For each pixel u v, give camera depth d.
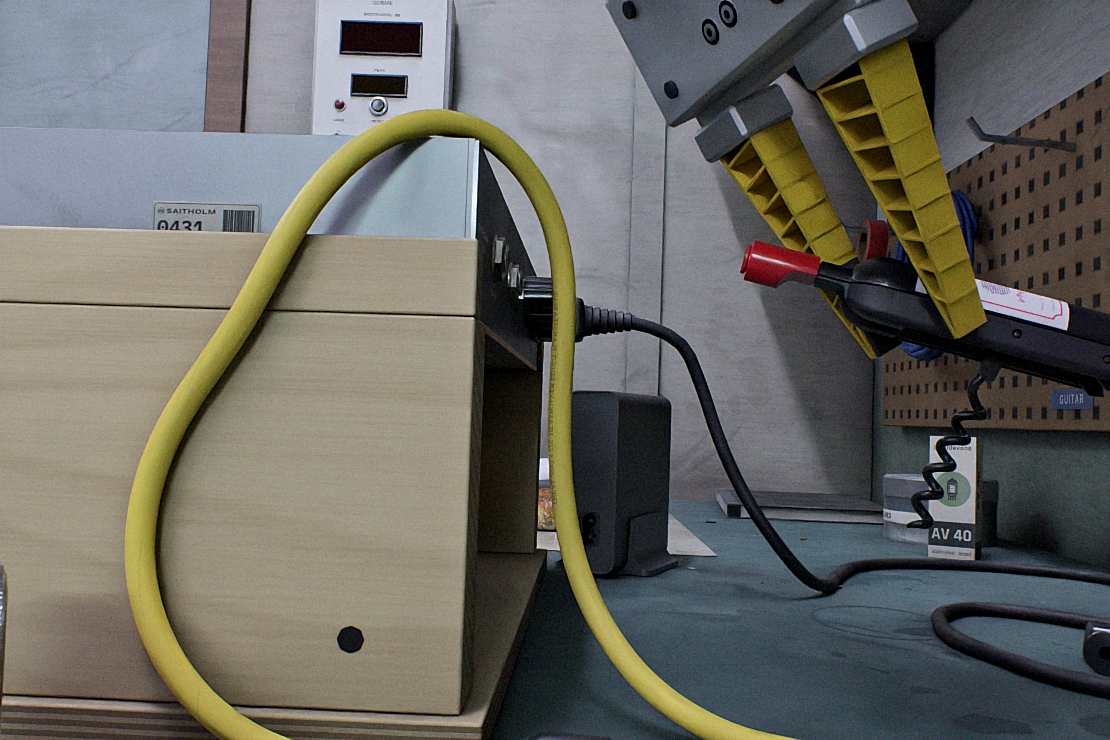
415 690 0.262
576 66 1.287
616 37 1.289
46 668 0.266
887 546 0.777
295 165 0.287
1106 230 0.695
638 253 1.267
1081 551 0.754
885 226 1.084
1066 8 0.805
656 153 1.273
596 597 0.303
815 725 0.307
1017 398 0.822
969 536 0.711
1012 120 0.897
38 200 0.289
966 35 1.008
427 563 0.263
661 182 1.271
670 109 0.358
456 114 0.287
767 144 0.341
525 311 0.432
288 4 1.293
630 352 1.261
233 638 0.264
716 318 1.270
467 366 0.266
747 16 0.302
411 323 0.267
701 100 0.341
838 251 0.344
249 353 0.268
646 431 0.619
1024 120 0.873
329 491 0.265
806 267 0.326
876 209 1.277
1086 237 0.722
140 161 0.288
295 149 0.287
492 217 0.326
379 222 0.285
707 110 0.358
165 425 0.260
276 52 1.290
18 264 0.272
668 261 1.274
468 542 0.267
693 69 0.336
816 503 1.006
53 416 0.269
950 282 0.300
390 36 1.225
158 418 0.268
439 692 0.262
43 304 0.271
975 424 0.903
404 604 0.263
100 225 0.288
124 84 1.285
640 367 1.259
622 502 0.581
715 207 1.277
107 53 1.287
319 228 0.285
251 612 0.264
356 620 0.263
